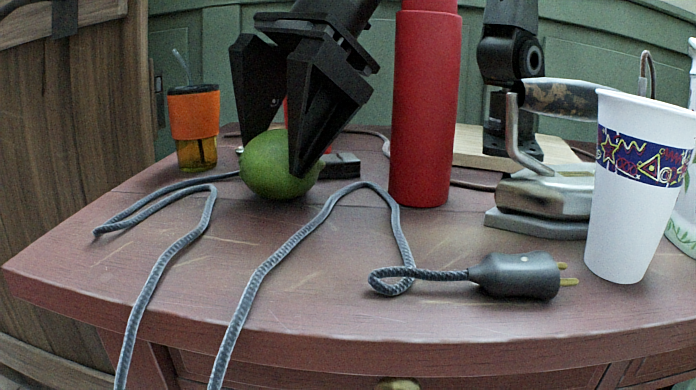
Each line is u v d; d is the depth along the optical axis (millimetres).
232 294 208
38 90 453
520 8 406
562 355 176
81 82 448
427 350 179
